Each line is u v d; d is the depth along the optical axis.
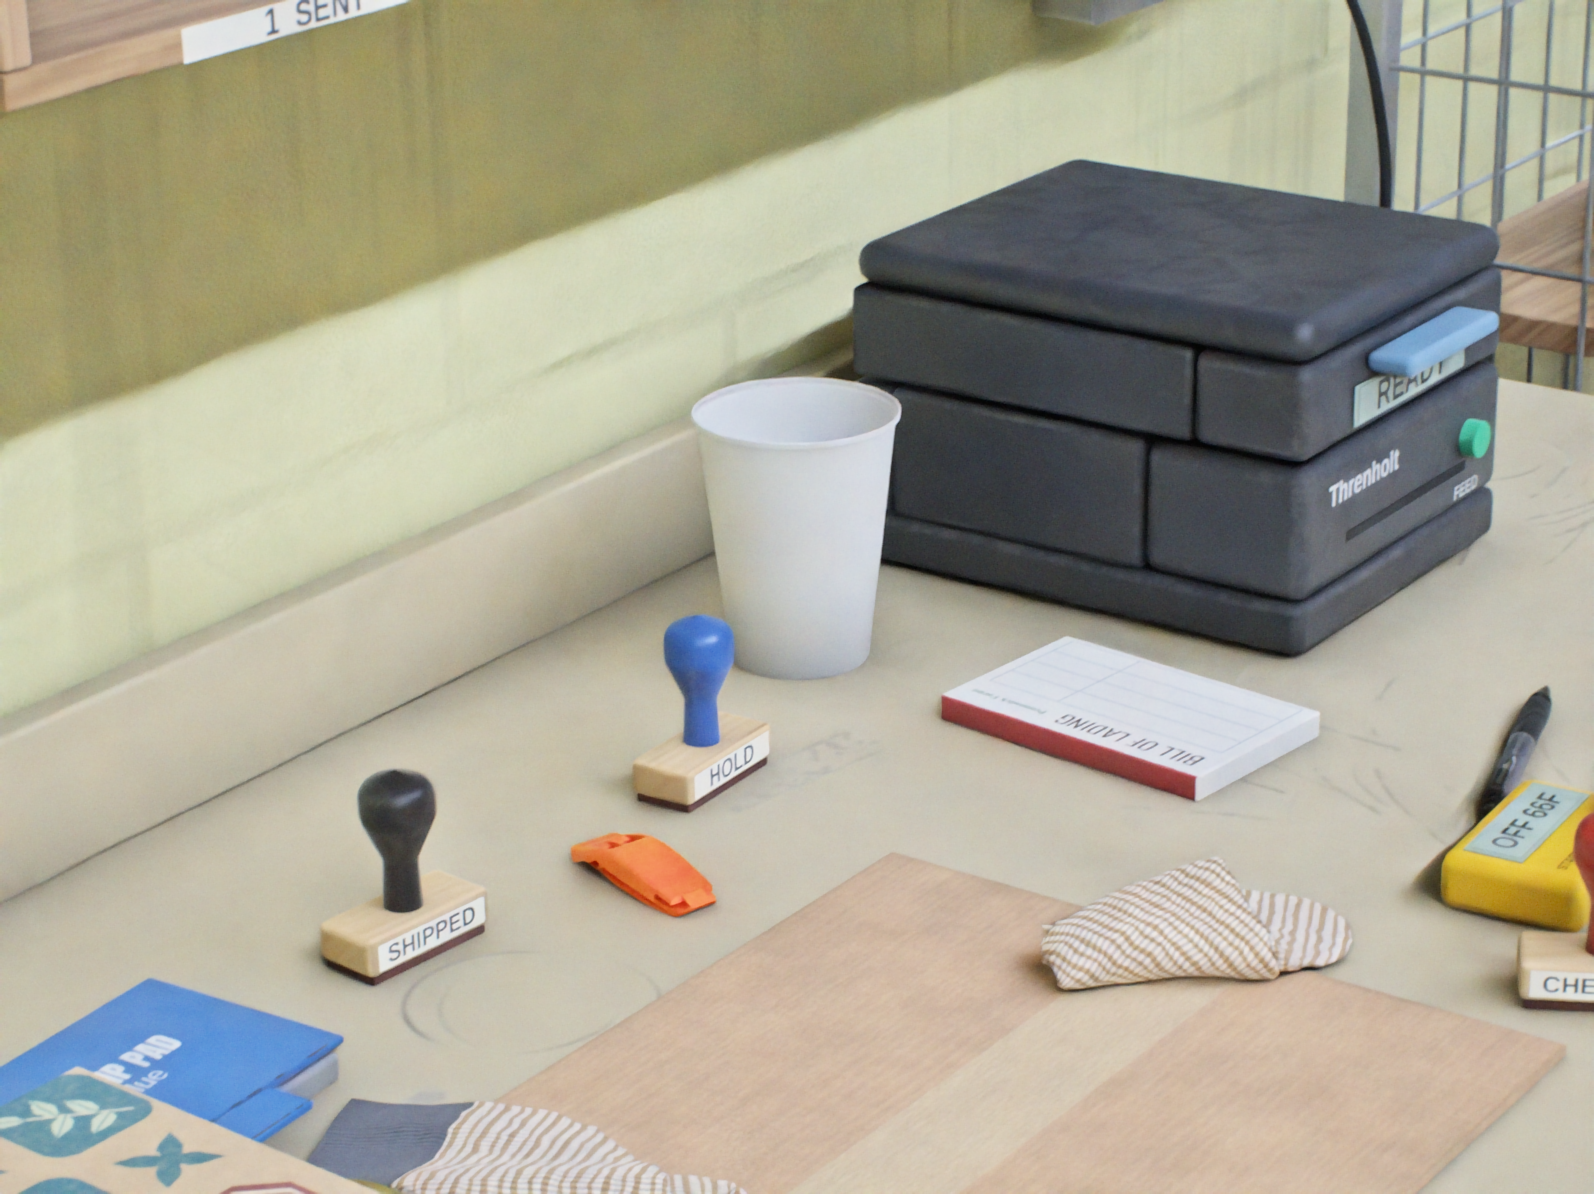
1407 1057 1.331
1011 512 1.746
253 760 1.582
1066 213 1.788
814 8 1.825
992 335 1.718
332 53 1.549
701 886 1.464
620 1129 1.293
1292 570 1.665
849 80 1.863
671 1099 1.312
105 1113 1.109
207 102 1.495
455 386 1.664
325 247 1.573
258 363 1.555
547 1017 1.381
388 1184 1.235
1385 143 1.971
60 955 1.434
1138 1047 1.342
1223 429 1.660
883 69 1.886
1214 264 1.704
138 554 1.522
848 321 1.911
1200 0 2.134
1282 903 1.451
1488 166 2.503
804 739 1.616
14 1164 1.081
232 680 1.559
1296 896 1.465
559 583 1.730
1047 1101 1.307
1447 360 1.736
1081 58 2.041
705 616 1.546
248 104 1.515
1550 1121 1.296
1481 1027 1.351
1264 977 1.382
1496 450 1.952
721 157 1.789
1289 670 1.679
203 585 1.558
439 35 1.602
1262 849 1.505
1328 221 1.768
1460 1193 1.252
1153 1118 1.294
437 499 1.672
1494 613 1.739
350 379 1.605
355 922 1.413
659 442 1.774
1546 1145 1.281
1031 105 2.009
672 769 1.541
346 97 1.562
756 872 1.493
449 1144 1.275
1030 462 1.730
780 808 1.550
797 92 1.829
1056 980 1.392
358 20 1.558
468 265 1.653
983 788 1.565
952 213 1.791
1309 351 1.627
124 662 1.529
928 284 1.730
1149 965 1.374
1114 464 1.702
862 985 1.391
